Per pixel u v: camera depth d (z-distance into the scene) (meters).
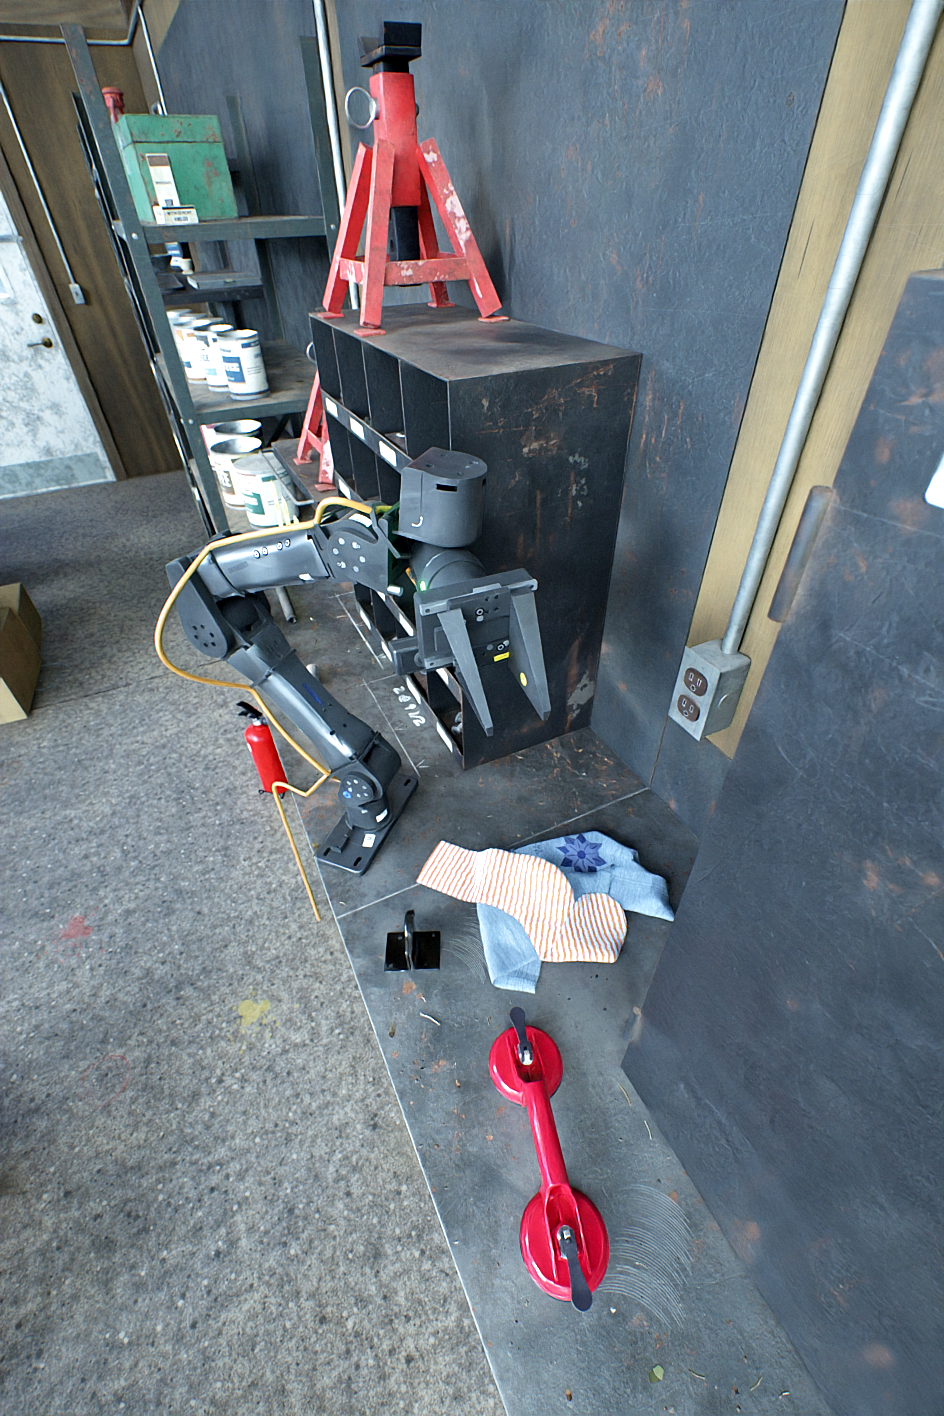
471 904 0.787
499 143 0.796
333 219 1.386
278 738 1.040
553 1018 0.676
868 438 0.221
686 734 0.814
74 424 4.489
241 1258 1.246
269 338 2.508
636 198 0.624
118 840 2.078
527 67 0.708
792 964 0.344
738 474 0.616
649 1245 0.528
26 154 3.622
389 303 1.279
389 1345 1.146
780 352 0.537
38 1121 1.443
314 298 1.759
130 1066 1.530
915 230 0.422
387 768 0.798
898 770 0.250
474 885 0.800
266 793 2.225
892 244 0.437
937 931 0.255
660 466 0.708
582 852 0.820
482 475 0.498
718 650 0.686
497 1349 0.483
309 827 0.891
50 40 3.418
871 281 0.456
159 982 1.694
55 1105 1.468
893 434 0.213
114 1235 1.279
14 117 3.534
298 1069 1.515
